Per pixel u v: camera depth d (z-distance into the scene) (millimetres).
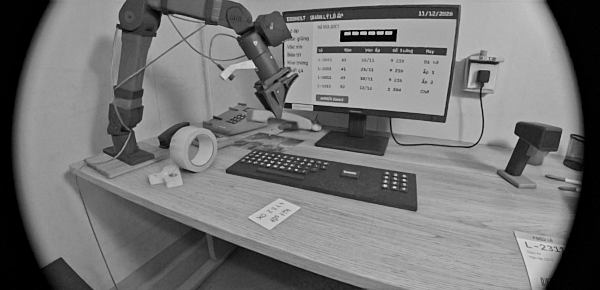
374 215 447
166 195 508
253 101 1208
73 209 786
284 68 602
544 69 694
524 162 541
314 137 907
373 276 315
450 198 498
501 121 800
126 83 600
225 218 437
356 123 851
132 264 1029
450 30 628
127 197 526
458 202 482
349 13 724
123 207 972
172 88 1125
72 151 769
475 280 296
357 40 738
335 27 753
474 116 835
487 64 728
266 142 845
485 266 318
